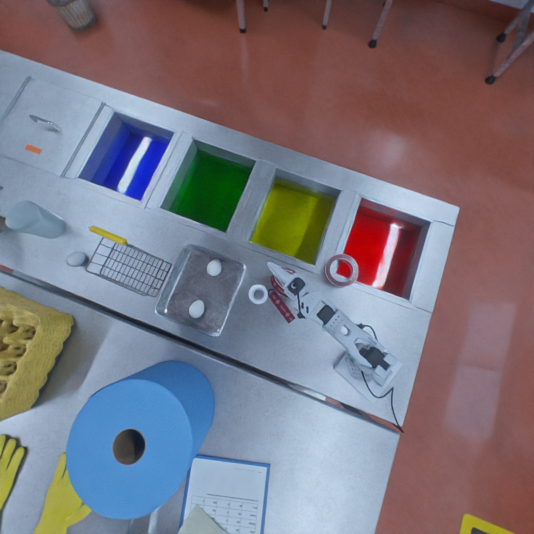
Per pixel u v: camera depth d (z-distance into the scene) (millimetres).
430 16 2144
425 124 1962
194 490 747
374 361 570
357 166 1898
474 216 1830
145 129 1015
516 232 1810
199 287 853
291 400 794
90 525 734
